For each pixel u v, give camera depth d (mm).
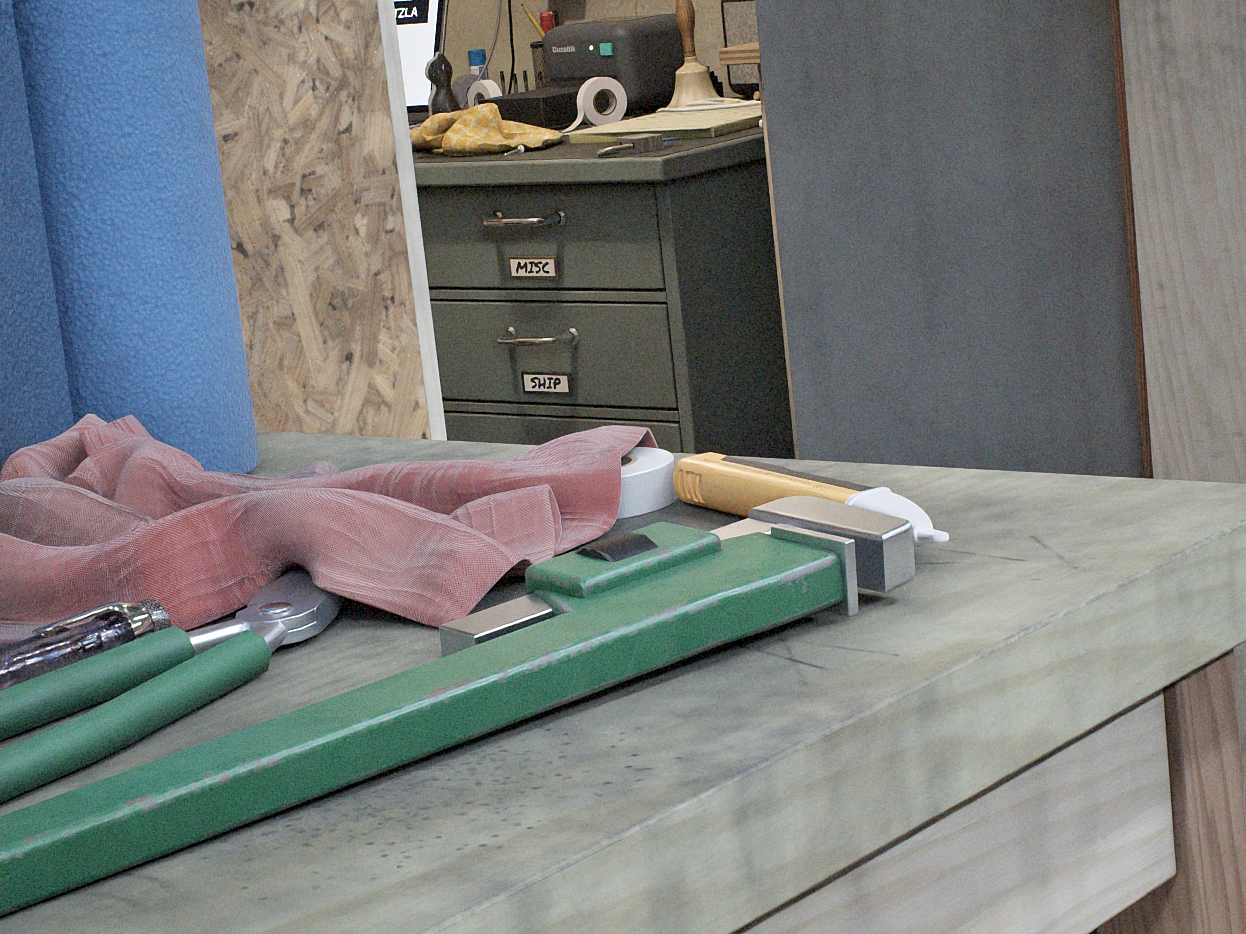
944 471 1012
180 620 900
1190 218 2209
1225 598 890
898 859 803
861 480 1013
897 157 2554
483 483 979
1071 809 874
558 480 976
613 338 3487
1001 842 844
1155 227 2230
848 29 2556
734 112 3659
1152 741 910
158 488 1003
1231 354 2213
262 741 708
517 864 656
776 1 2598
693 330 3433
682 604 788
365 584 886
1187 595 872
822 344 2651
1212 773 931
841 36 2563
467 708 739
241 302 1330
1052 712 814
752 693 770
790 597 811
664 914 683
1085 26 2408
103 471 1038
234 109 1321
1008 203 2493
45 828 664
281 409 1352
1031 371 2516
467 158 3576
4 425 1097
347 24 1374
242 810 696
